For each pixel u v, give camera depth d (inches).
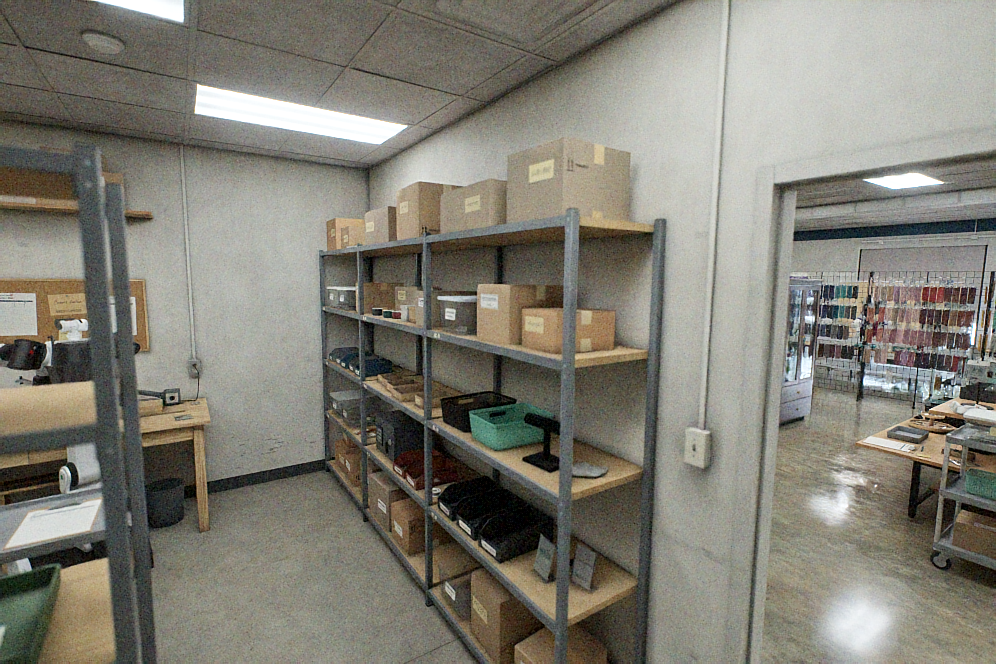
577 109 82.51
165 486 138.84
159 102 106.59
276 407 162.03
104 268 32.98
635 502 76.32
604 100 77.31
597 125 78.86
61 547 64.37
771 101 55.96
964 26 42.16
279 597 104.32
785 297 60.01
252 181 151.57
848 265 455.43
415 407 106.76
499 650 80.97
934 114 44.12
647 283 72.12
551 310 70.42
